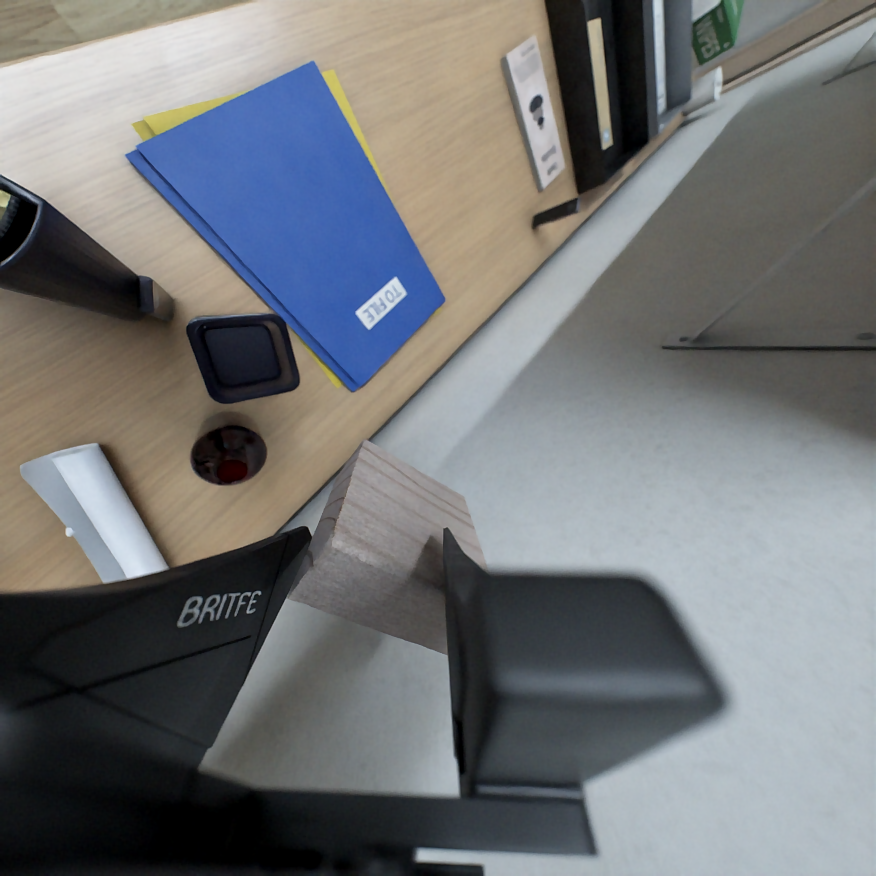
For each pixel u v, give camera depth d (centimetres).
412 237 44.7
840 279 26.9
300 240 34.7
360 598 11.6
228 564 8.9
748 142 60.3
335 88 34.3
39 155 23.4
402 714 19.8
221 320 24.9
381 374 46.1
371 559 11.0
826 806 11.1
